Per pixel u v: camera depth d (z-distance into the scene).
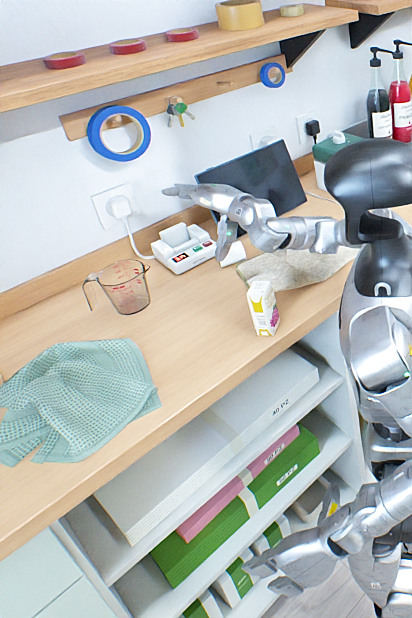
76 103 1.018
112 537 0.934
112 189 1.115
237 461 1.053
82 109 1.025
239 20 1.078
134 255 1.197
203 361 0.916
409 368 0.635
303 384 1.177
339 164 0.653
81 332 0.987
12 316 1.032
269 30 1.080
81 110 1.020
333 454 1.321
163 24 1.098
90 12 0.987
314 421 1.406
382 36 1.617
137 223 1.194
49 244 1.062
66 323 1.010
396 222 0.750
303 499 1.496
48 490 0.722
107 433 0.791
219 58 1.220
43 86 0.797
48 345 0.961
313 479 1.275
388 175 0.638
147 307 1.043
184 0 1.115
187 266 1.130
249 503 1.169
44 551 0.733
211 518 1.123
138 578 1.092
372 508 0.730
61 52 0.907
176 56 0.940
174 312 1.027
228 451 1.045
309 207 1.359
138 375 0.890
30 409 0.779
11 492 0.721
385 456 0.914
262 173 1.261
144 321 1.008
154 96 1.114
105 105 1.044
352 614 1.347
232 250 1.135
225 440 1.046
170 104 1.114
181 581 1.081
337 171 0.649
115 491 0.962
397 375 0.643
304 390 1.188
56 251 1.077
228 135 1.305
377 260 0.729
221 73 1.217
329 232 1.001
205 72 1.204
